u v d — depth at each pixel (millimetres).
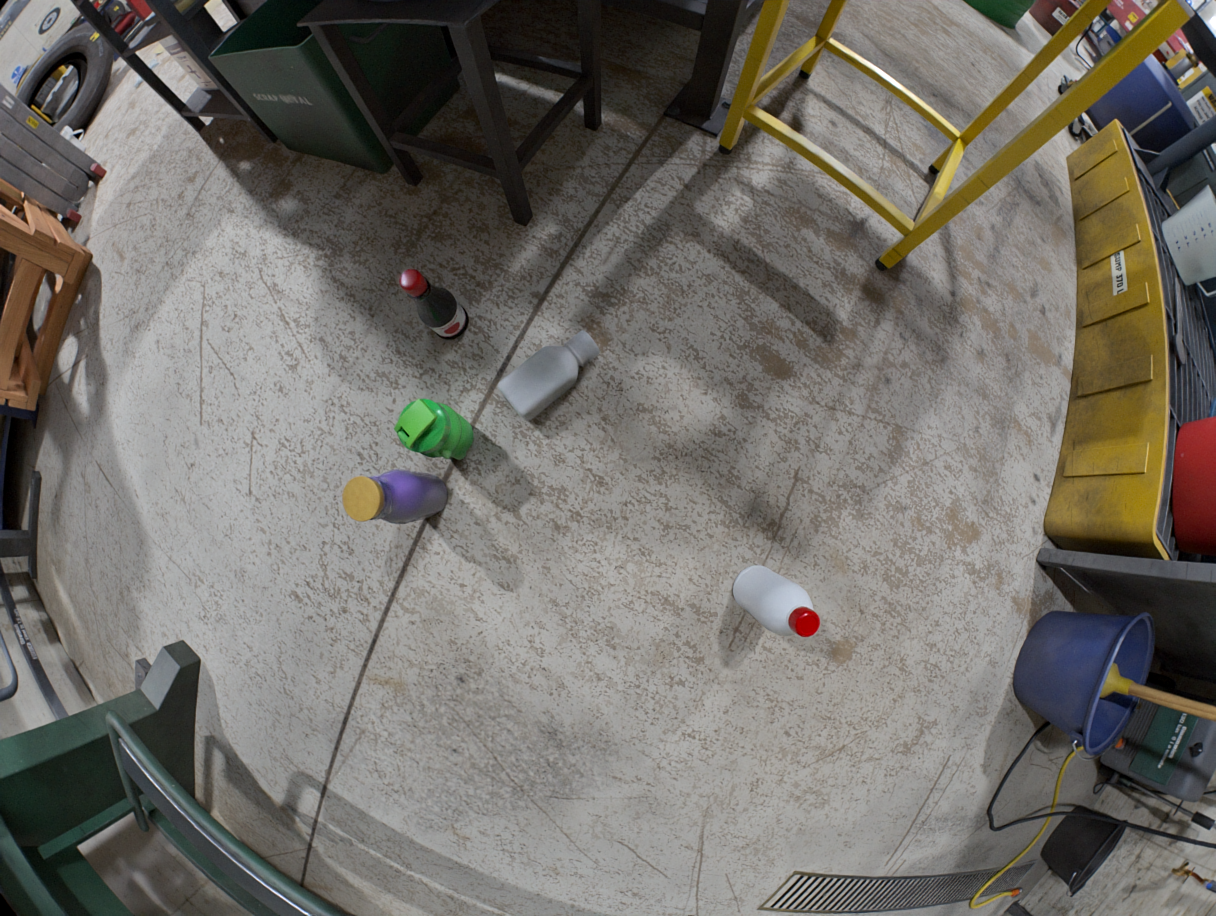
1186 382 426
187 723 579
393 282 688
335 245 691
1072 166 751
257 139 707
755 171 721
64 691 461
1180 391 425
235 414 664
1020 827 638
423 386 678
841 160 731
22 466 611
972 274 724
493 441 675
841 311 706
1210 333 436
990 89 787
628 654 659
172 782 299
